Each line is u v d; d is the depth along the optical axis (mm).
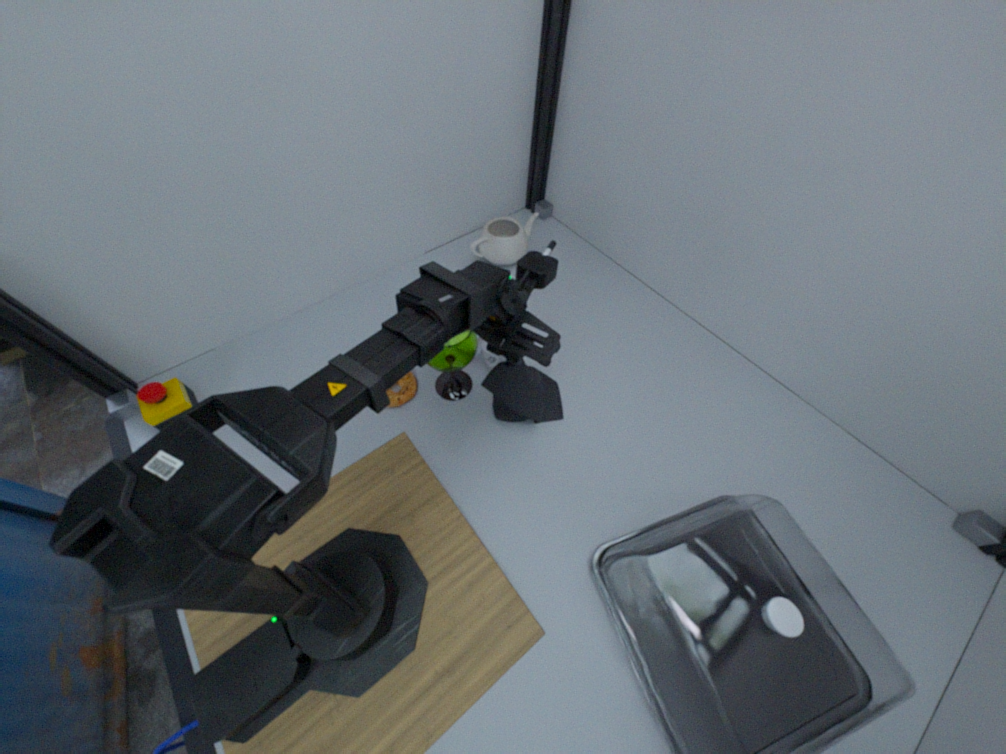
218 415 266
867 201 558
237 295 778
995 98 430
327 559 524
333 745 482
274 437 241
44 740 948
